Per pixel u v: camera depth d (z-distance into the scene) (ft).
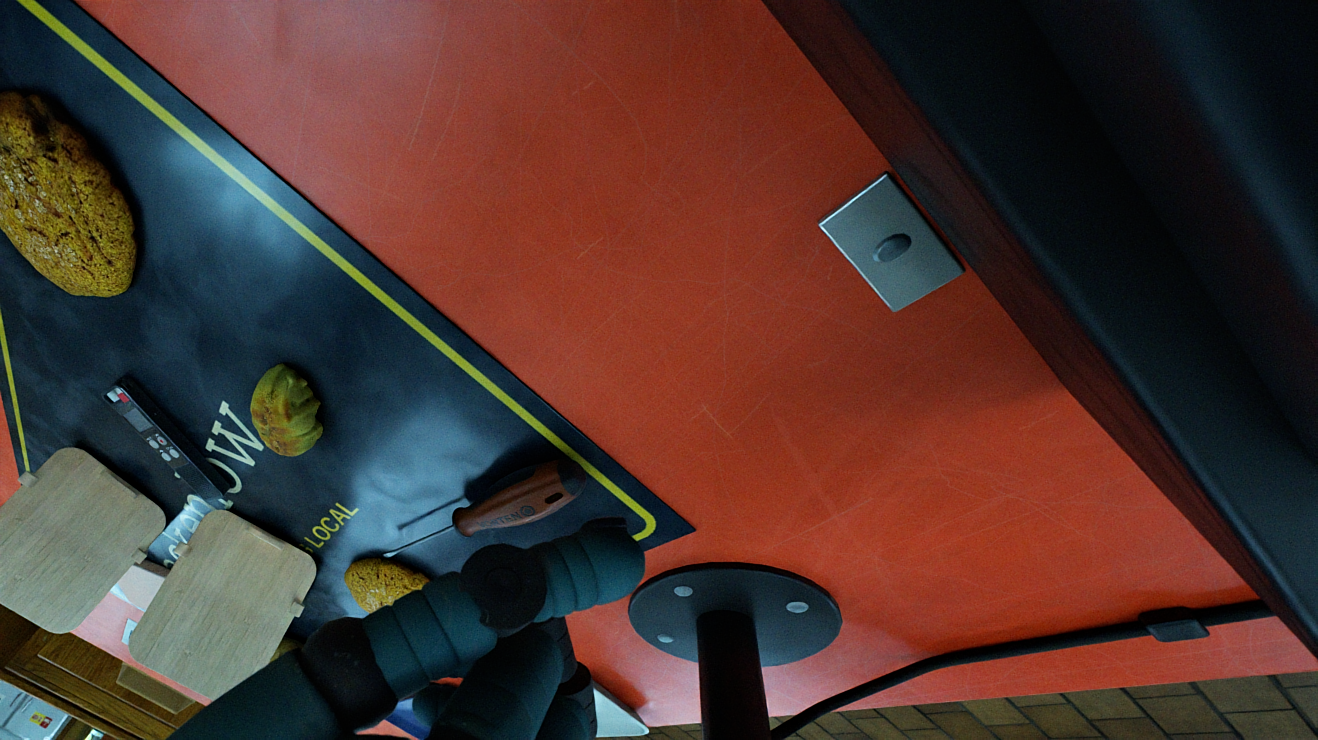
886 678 0.815
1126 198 0.181
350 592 1.351
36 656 6.146
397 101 0.512
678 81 0.431
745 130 0.438
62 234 0.711
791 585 0.778
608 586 0.295
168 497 1.317
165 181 0.661
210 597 1.193
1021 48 0.166
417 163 0.547
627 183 0.495
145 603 1.948
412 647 0.291
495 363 0.687
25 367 1.103
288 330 0.771
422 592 0.310
